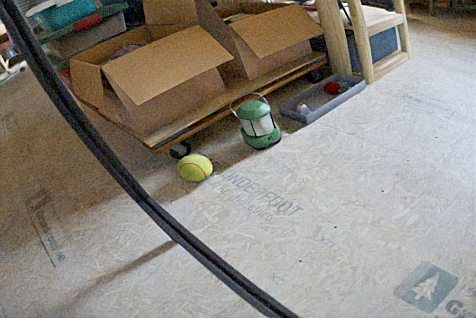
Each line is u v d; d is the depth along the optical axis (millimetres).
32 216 1067
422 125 977
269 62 1149
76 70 983
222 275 513
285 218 832
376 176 865
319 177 914
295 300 646
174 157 1083
